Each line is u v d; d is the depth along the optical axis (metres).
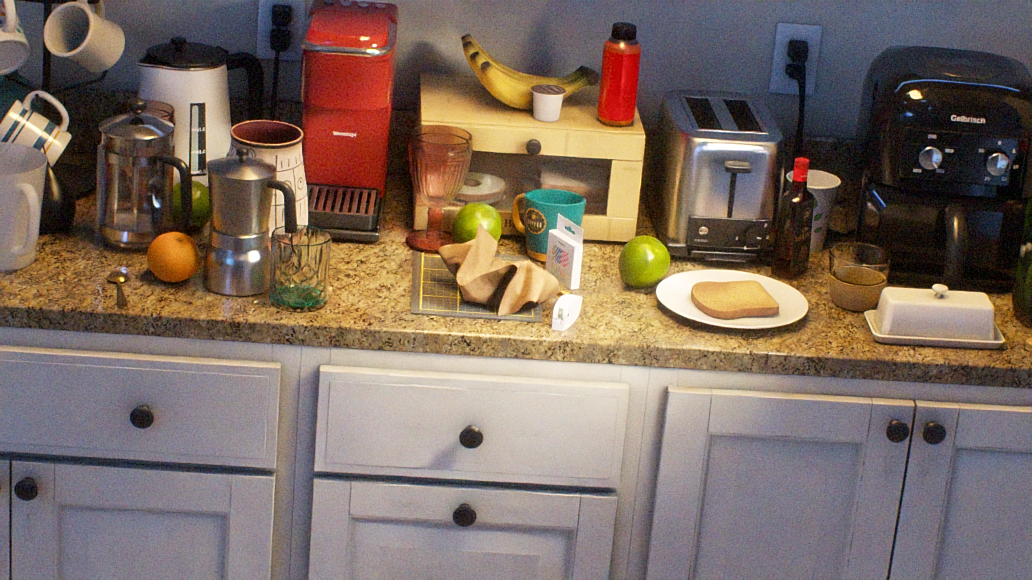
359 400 3.341
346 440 3.363
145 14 3.818
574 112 3.695
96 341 3.322
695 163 3.585
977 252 3.594
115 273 3.403
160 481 3.379
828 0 3.841
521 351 3.341
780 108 3.904
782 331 3.425
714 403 3.360
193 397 3.333
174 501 3.391
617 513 3.439
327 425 3.354
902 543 3.448
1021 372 3.375
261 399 3.337
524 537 3.434
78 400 3.330
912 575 3.467
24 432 3.345
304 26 3.537
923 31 3.864
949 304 3.412
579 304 3.418
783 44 3.860
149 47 3.690
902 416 3.375
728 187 3.595
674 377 3.365
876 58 3.704
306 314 3.349
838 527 3.443
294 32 3.830
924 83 3.544
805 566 3.458
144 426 3.317
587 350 3.344
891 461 3.400
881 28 3.860
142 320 3.309
